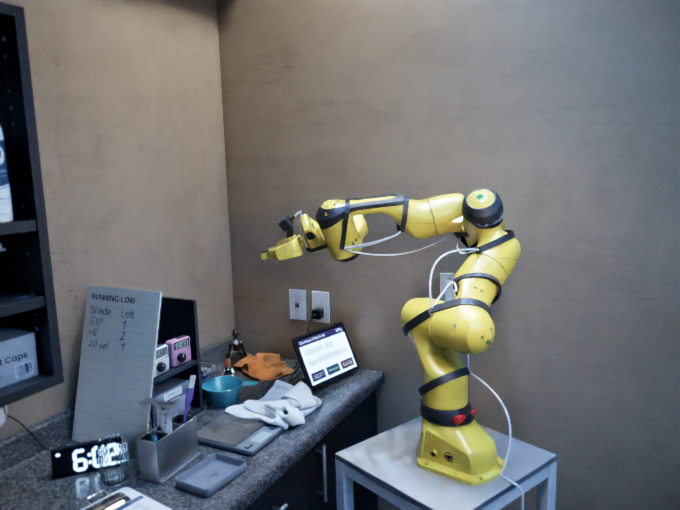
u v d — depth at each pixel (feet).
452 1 5.674
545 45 5.375
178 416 4.873
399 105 6.071
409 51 5.936
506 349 5.986
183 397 5.532
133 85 5.770
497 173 5.746
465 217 4.960
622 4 5.057
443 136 5.922
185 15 6.383
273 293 7.142
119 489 4.360
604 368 5.597
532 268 5.744
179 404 5.486
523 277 5.795
